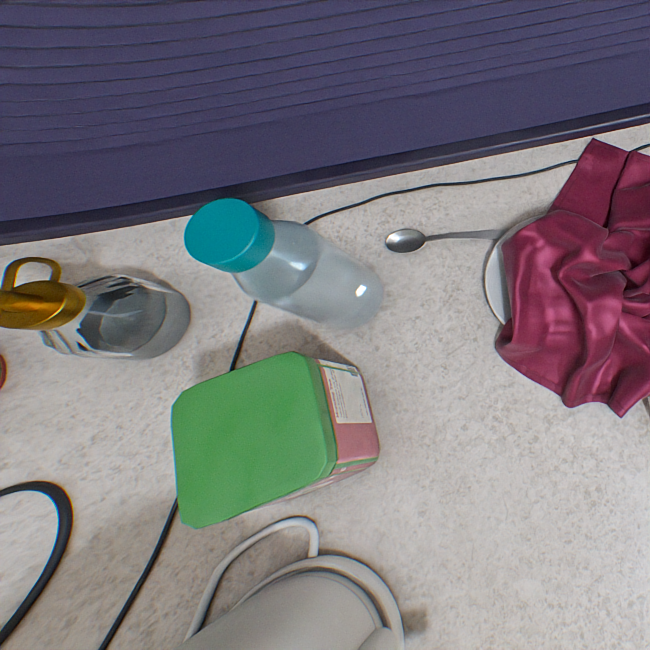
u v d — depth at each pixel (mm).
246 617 372
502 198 593
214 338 544
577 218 516
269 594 410
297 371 420
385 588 466
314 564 460
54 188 485
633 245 560
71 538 495
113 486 505
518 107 513
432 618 469
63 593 484
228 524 493
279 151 497
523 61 436
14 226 516
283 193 535
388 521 492
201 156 472
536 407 522
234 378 419
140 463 510
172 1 323
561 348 526
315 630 379
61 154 440
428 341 543
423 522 492
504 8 382
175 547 489
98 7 325
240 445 403
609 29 426
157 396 528
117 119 402
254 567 482
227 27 345
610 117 553
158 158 467
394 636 430
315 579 439
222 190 527
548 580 477
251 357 539
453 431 516
